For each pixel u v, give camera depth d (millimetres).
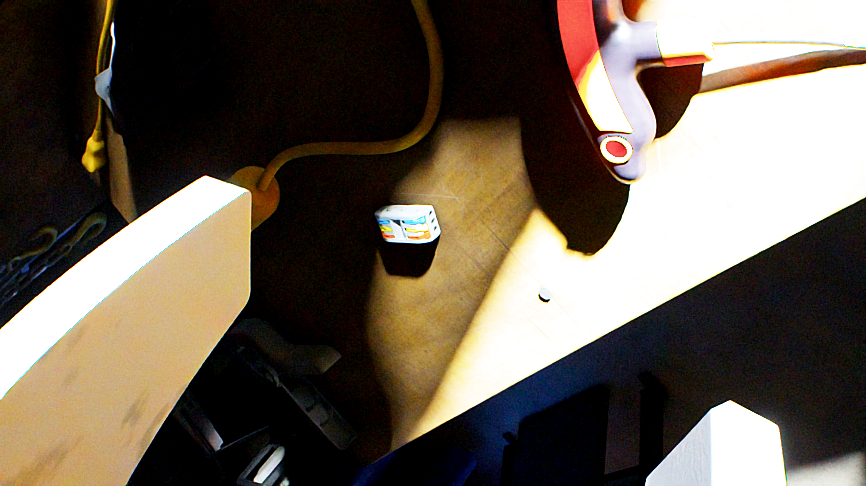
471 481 2593
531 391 1914
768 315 1244
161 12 263
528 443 1958
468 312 370
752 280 1204
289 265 436
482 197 296
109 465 56
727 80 187
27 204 498
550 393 1871
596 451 1632
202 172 403
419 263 359
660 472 75
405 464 2367
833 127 176
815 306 1154
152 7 258
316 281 432
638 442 1817
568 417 1800
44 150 455
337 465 2040
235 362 2530
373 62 258
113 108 368
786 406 1397
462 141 274
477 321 371
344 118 297
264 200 314
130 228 51
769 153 200
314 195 360
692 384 1527
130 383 55
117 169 473
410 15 228
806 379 1303
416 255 355
